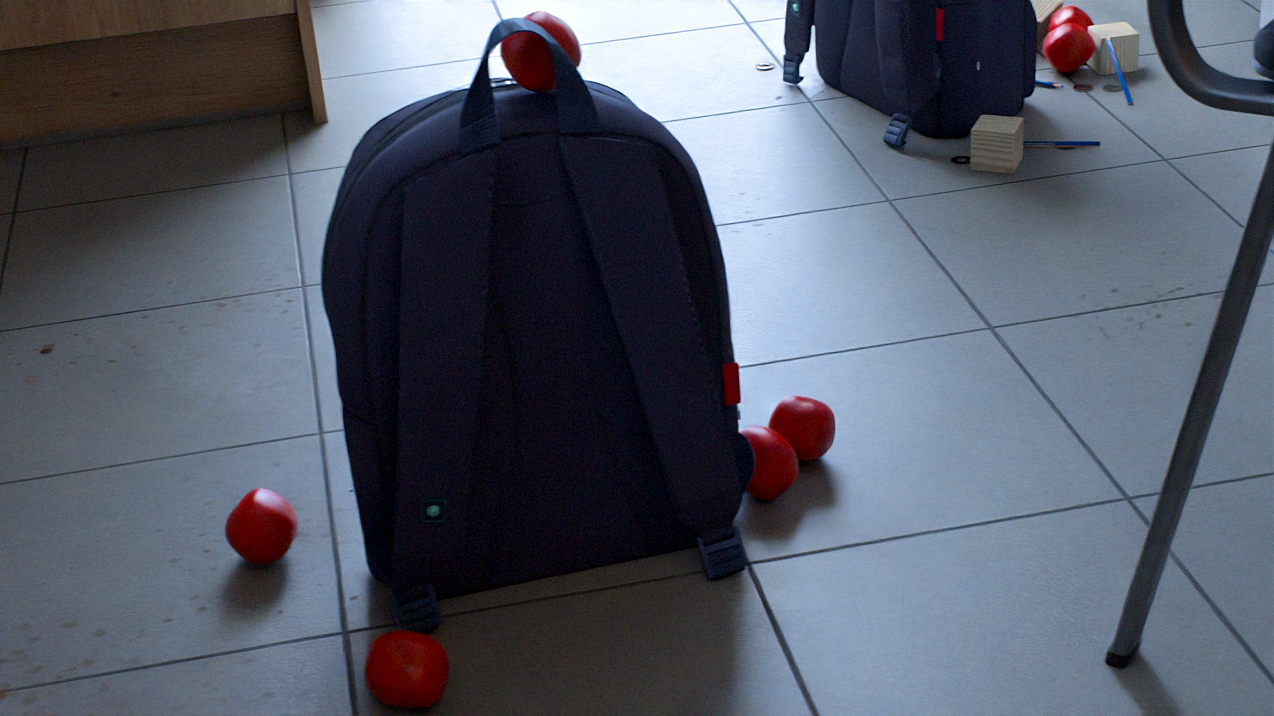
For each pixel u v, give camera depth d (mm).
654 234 1497
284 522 1666
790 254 2155
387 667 1470
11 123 2586
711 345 1581
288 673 1554
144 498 1801
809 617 1571
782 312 2036
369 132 1559
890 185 2298
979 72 2360
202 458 1857
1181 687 1462
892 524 1678
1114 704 1450
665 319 1524
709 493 1594
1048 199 2233
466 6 2991
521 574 1631
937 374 1899
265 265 2225
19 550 1739
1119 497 1690
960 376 1893
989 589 1587
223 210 2371
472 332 1490
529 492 1593
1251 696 1448
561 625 1585
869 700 1474
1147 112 2437
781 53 2713
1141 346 1920
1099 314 1983
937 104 2379
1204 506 1669
